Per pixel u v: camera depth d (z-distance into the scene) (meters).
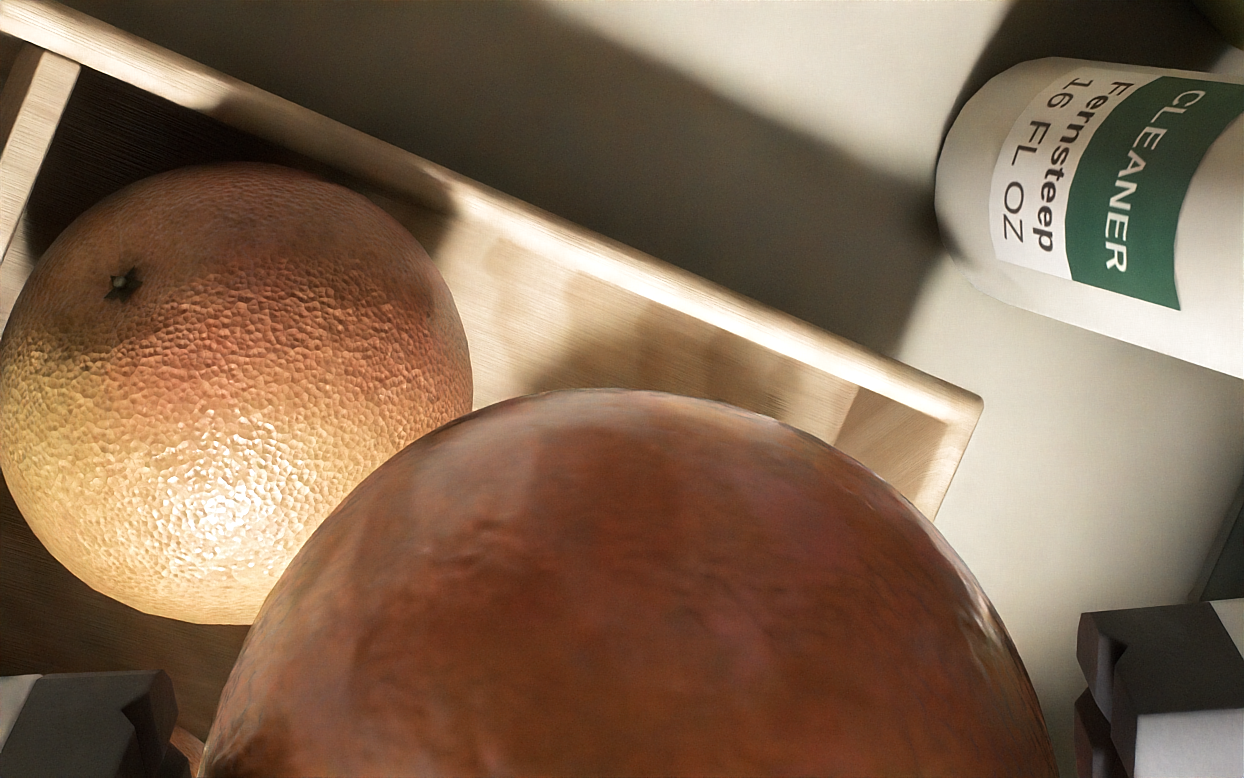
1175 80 0.425
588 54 0.440
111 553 0.340
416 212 0.426
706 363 0.465
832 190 0.474
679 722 0.132
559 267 0.443
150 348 0.330
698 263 0.464
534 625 0.137
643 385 0.459
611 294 0.450
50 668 0.417
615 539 0.142
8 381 0.346
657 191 0.455
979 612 0.154
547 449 0.153
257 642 0.155
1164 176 0.400
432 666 0.137
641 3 0.443
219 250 0.338
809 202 0.473
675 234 0.460
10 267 0.394
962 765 0.138
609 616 0.136
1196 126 0.401
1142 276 0.407
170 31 0.402
